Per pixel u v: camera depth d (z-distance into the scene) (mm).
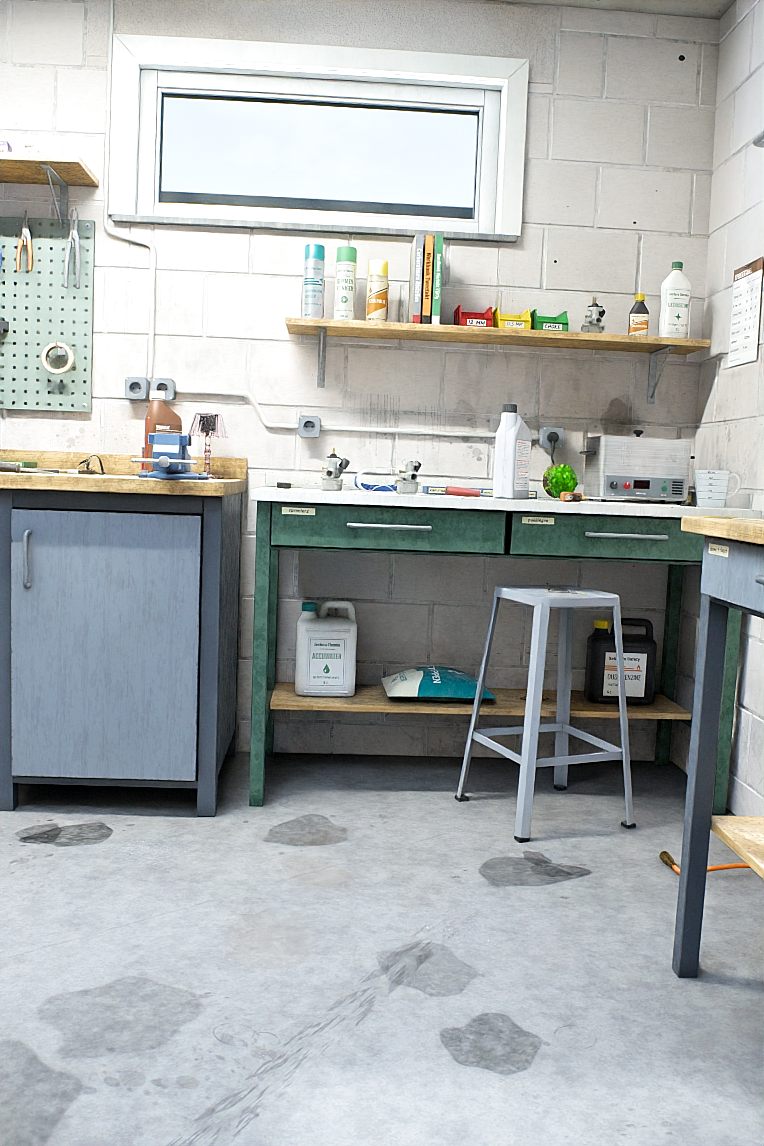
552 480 2954
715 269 3185
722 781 2877
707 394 3226
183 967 1875
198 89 3182
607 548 2764
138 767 2658
